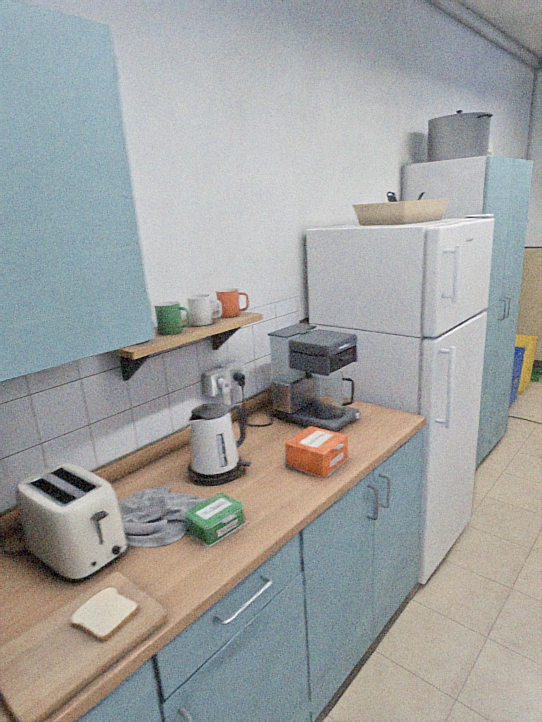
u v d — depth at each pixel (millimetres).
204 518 1237
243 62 1710
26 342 956
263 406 2067
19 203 907
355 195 2380
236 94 1709
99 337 1074
